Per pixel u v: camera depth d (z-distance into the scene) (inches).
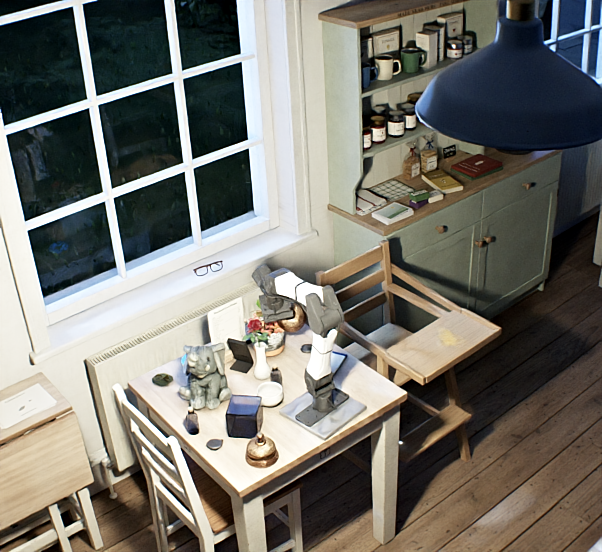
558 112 43.24
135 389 114.75
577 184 192.10
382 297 134.20
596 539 121.67
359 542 125.97
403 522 128.78
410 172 152.80
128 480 140.68
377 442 114.50
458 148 164.48
